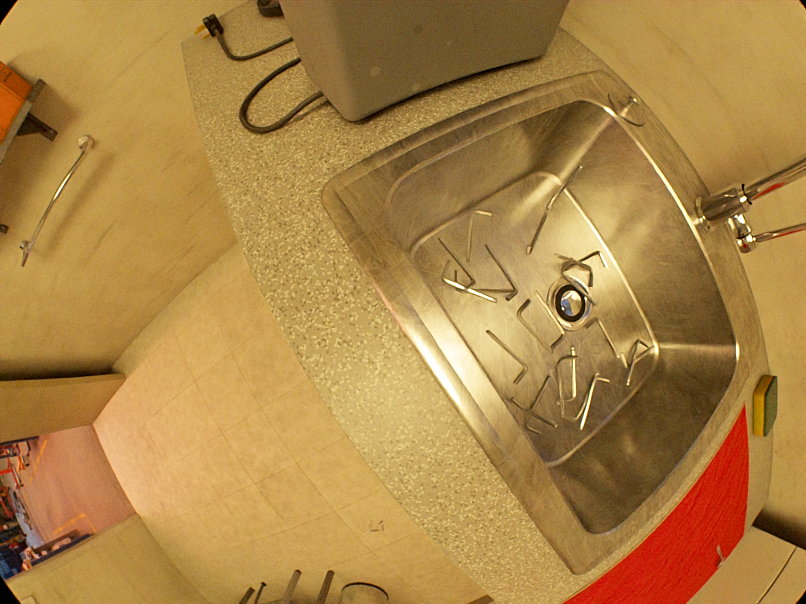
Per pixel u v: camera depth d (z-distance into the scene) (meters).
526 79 0.258
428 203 0.317
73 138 0.265
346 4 0.111
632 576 0.173
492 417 0.209
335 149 0.243
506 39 0.199
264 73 0.263
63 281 0.496
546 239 0.406
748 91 0.095
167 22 0.244
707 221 0.222
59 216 0.359
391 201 0.242
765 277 0.190
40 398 0.485
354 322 0.222
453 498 0.202
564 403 0.361
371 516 1.018
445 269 0.391
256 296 1.147
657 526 0.184
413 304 0.221
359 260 0.225
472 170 0.300
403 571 0.970
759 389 0.192
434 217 0.366
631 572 0.174
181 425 1.064
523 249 0.404
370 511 1.022
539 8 0.162
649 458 0.241
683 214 0.238
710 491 0.184
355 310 0.223
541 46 0.225
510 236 0.407
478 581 0.187
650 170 0.253
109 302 0.781
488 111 0.245
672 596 0.150
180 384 1.092
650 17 0.147
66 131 0.234
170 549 0.933
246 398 1.088
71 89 0.174
